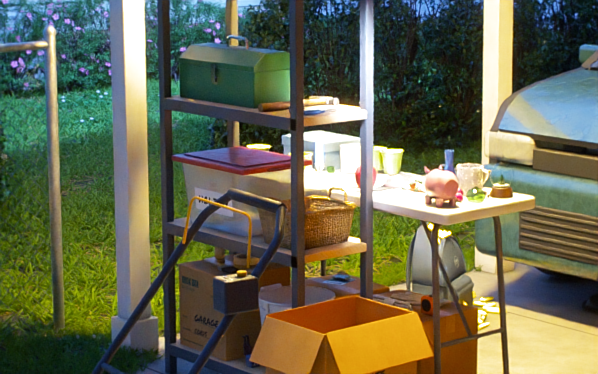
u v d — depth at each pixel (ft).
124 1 20.494
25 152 37.208
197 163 19.528
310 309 17.903
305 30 34.895
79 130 39.974
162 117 19.899
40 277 24.919
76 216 29.751
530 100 23.882
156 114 43.820
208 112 19.145
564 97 23.683
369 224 18.824
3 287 24.166
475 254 25.958
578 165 22.227
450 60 40.423
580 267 22.071
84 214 29.714
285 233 18.484
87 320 22.618
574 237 22.041
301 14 17.742
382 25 35.504
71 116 43.164
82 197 31.893
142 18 20.707
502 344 19.306
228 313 13.178
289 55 19.013
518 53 41.638
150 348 21.379
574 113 22.957
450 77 38.250
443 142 37.223
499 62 25.199
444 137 38.055
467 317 19.399
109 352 14.242
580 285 24.915
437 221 18.079
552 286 24.863
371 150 18.694
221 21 52.594
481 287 24.828
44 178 33.799
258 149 20.788
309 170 20.283
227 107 18.891
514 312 23.339
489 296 24.272
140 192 21.033
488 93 25.416
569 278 25.219
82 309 23.234
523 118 23.323
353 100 36.816
